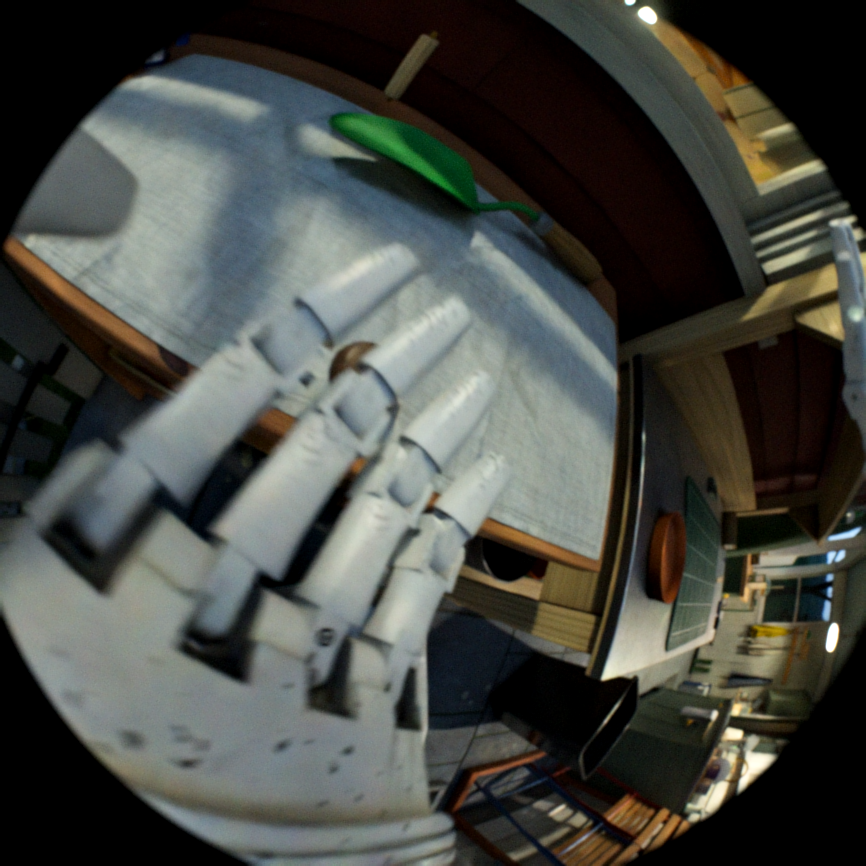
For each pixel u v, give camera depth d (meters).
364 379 0.065
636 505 0.288
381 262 0.061
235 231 0.117
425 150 0.179
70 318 0.229
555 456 0.211
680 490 0.383
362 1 0.098
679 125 0.131
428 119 0.231
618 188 0.255
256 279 0.122
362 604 0.051
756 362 0.347
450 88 0.209
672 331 0.342
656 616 0.291
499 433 0.184
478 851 0.457
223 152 0.113
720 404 0.381
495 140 0.259
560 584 0.340
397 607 0.061
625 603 0.245
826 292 0.133
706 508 0.487
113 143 0.065
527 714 0.804
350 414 0.063
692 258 0.284
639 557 0.271
